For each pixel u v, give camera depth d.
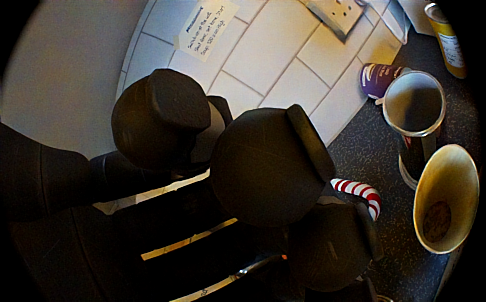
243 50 0.243
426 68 0.095
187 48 0.242
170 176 0.060
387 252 0.105
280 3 0.185
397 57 0.174
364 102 0.261
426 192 0.063
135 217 0.053
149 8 0.188
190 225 0.059
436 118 0.068
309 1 0.165
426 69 0.095
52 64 0.071
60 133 0.148
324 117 0.299
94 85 0.198
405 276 0.055
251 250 0.063
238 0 0.188
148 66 0.261
